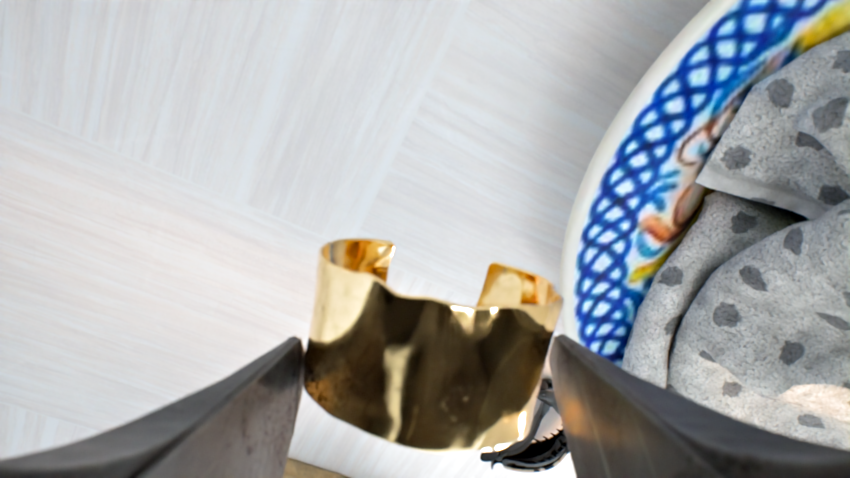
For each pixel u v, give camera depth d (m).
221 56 0.280
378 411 0.124
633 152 0.240
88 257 0.346
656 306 0.272
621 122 0.228
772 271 0.226
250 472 0.109
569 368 0.131
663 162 0.247
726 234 0.257
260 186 0.317
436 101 0.289
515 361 0.124
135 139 0.304
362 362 0.124
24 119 0.300
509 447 0.412
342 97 0.289
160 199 0.323
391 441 0.124
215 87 0.288
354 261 0.160
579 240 0.260
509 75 0.281
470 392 0.122
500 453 0.417
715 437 0.076
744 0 0.205
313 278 0.350
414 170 0.309
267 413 0.118
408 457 0.438
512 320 0.120
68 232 0.337
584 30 0.269
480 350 0.120
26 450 0.445
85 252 0.344
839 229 0.192
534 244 0.333
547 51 0.274
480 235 0.330
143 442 0.077
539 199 0.317
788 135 0.223
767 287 0.231
